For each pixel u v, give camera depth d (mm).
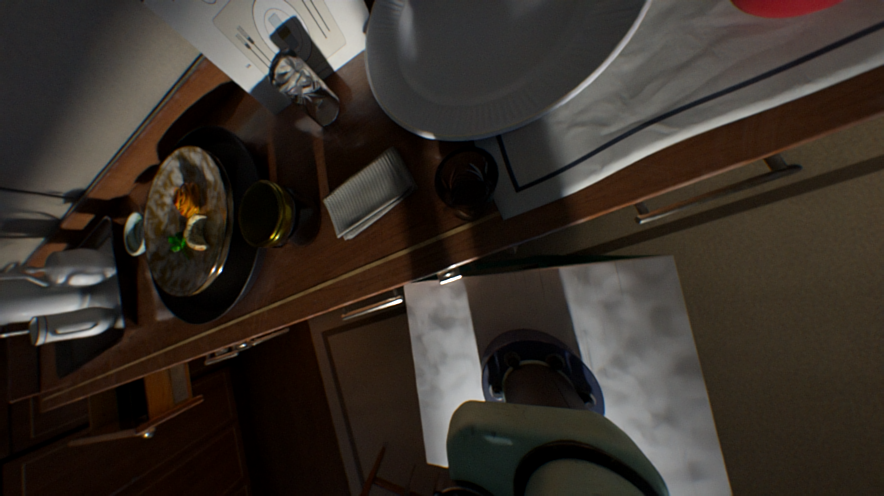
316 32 233
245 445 1481
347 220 240
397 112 212
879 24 123
